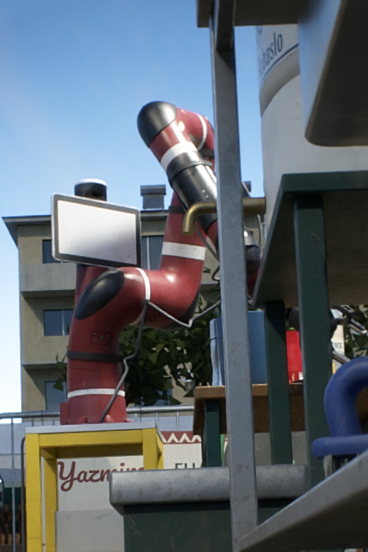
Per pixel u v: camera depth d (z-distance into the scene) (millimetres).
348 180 1691
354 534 835
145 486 1766
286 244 1953
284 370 2339
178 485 1766
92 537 2685
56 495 2925
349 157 1817
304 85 1291
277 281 2197
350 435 680
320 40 1146
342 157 1826
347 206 1763
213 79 1426
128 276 2776
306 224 1702
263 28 2044
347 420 692
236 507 1347
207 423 2460
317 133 1298
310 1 1211
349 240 1944
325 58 1120
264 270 2115
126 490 1765
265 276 2157
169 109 2727
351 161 1814
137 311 2787
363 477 403
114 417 2771
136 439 2667
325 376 1668
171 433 6529
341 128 1286
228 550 1766
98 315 2759
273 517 806
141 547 1767
